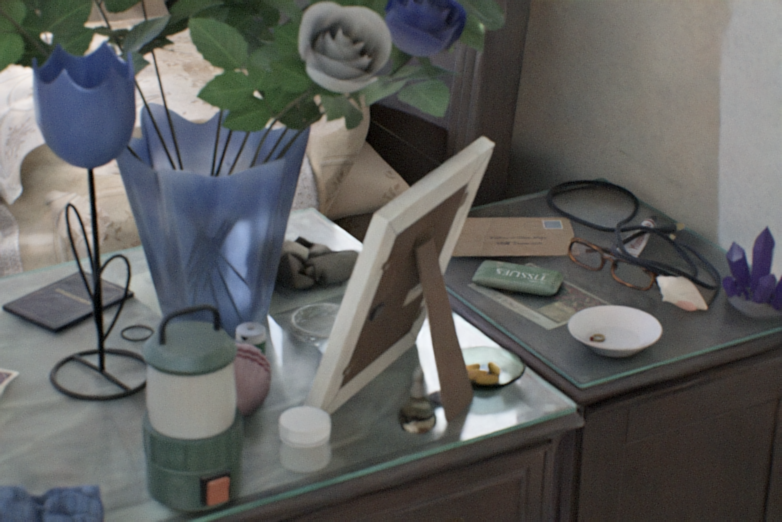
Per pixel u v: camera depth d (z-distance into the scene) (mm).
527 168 3024
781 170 2516
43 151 2641
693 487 2467
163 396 1617
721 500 2505
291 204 2626
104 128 1697
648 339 2340
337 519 1754
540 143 2977
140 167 2655
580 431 2325
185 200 2010
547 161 2972
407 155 2921
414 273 1790
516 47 2707
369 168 2735
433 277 1765
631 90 2750
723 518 2522
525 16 2693
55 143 1712
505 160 2781
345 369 1758
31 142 2740
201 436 1630
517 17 2686
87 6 1821
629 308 2389
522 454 1835
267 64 1677
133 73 1716
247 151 2692
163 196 2026
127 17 3397
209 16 1959
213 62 1728
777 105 2494
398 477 1744
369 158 2753
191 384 1606
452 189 1750
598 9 2772
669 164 2715
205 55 1727
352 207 2735
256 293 1957
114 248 2578
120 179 2624
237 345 1806
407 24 1656
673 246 2567
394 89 1673
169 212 2026
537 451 1843
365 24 1581
